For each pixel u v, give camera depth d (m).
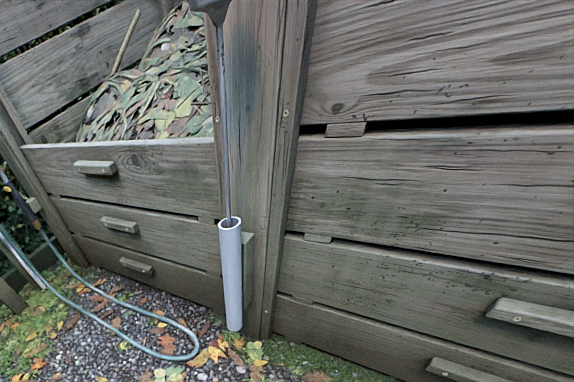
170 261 0.824
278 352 0.726
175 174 0.554
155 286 0.990
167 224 0.688
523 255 0.323
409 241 0.385
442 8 0.238
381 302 0.482
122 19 0.944
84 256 1.207
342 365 0.658
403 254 0.409
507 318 0.361
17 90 0.826
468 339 0.435
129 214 0.758
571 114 0.250
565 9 0.207
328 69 0.309
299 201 0.439
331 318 0.581
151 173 0.593
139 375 0.817
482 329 0.411
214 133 0.417
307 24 0.280
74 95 0.941
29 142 0.864
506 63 0.238
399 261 0.413
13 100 0.830
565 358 0.373
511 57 0.235
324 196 0.410
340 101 0.322
